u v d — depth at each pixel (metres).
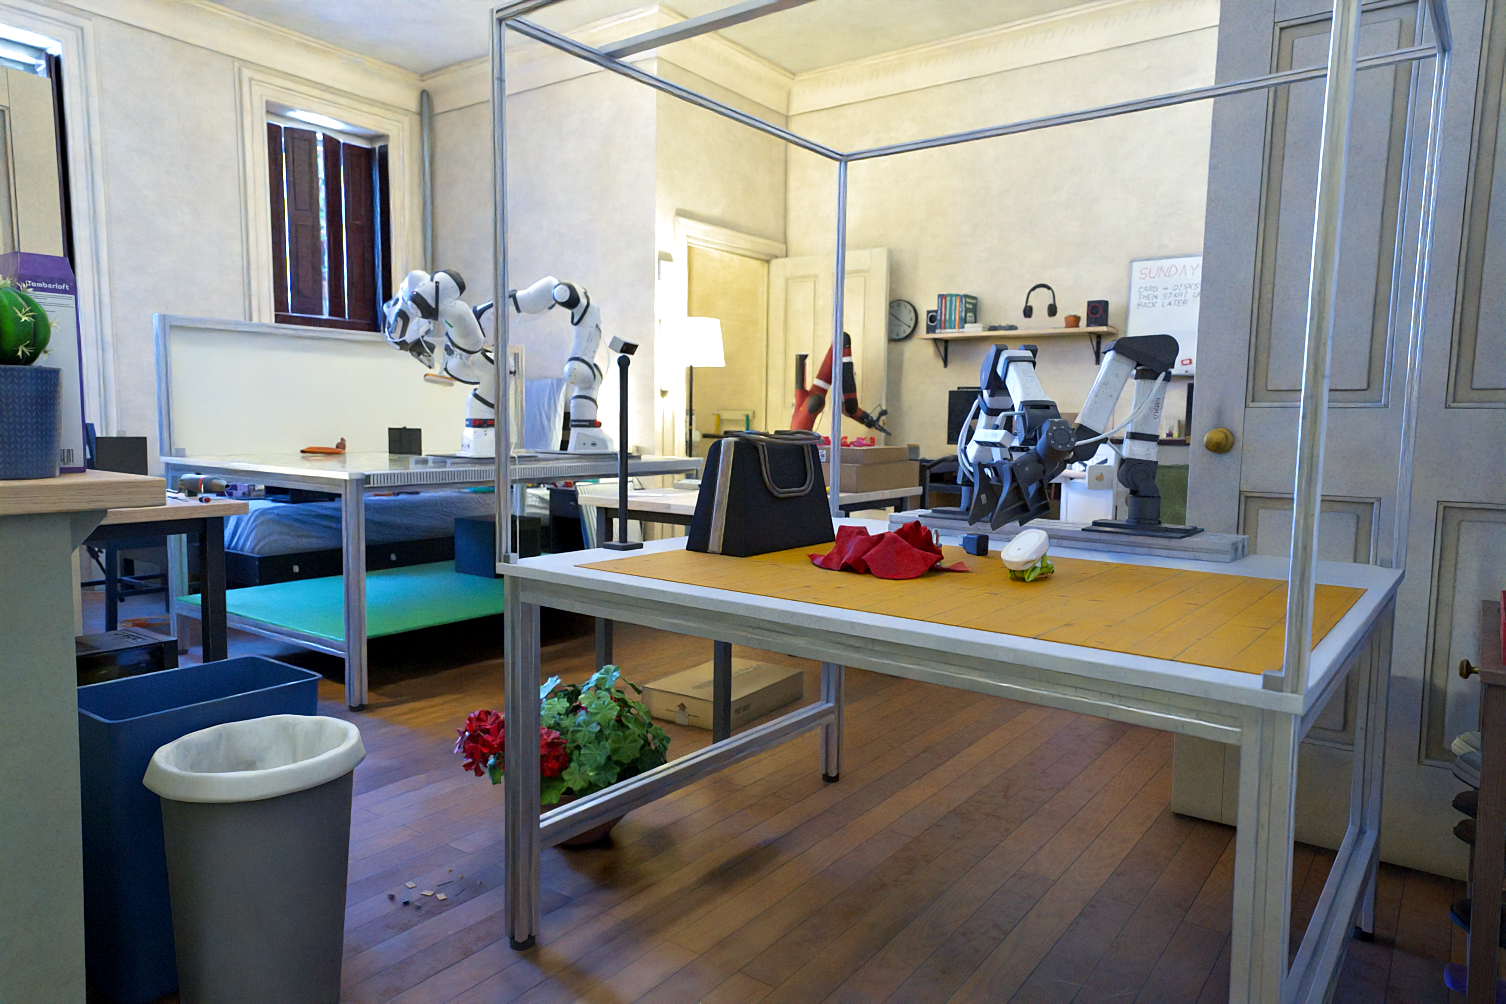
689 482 3.394
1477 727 2.160
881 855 2.253
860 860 2.226
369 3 5.411
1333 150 0.965
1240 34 2.319
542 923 1.937
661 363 5.641
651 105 5.574
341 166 6.490
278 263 6.203
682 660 3.982
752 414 6.895
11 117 3.142
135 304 5.397
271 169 6.136
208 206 5.664
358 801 2.523
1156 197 5.249
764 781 2.689
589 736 2.197
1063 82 5.499
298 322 6.326
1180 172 5.173
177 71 5.500
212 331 4.050
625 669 3.830
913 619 1.339
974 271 5.872
